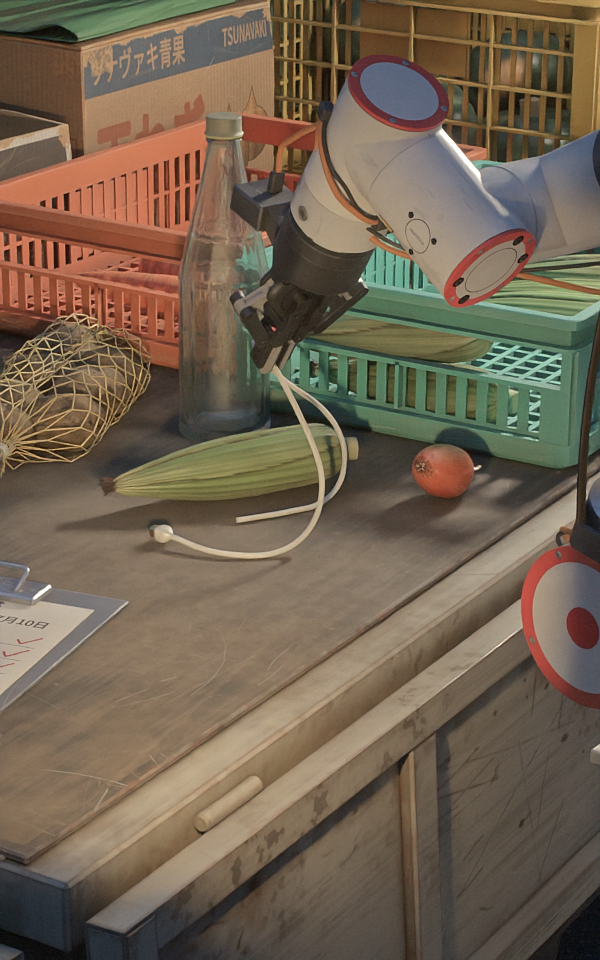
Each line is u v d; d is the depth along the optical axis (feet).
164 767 5.327
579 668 5.276
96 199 8.839
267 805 5.344
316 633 5.984
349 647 5.969
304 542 6.549
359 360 7.340
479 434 7.163
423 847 5.942
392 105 5.676
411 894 5.958
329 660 5.896
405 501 6.850
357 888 5.758
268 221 6.227
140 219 9.109
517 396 7.203
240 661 5.824
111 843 5.031
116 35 8.982
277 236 6.107
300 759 5.629
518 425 7.121
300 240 5.994
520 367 7.872
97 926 4.862
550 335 6.968
